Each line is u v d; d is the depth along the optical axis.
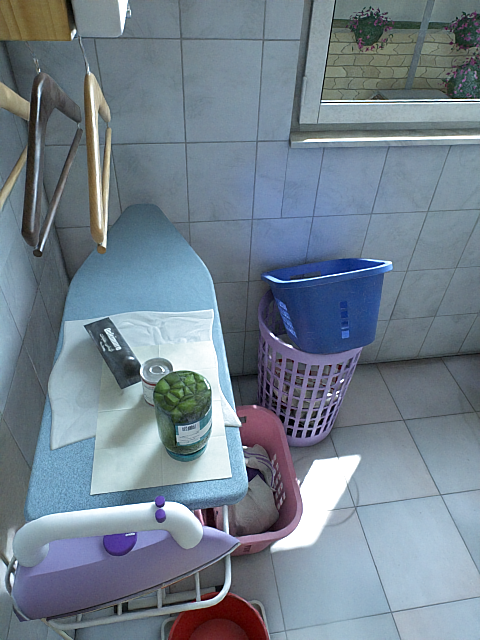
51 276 1.292
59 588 0.535
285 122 1.263
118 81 1.130
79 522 0.513
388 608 1.332
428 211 1.541
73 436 0.736
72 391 0.803
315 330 1.232
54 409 0.773
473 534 1.502
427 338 1.995
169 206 1.380
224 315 1.717
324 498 1.574
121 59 1.100
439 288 1.797
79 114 0.806
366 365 2.043
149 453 0.718
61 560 0.546
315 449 1.715
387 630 1.291
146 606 1.296
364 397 1.908
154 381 0.739
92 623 0.564
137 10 1.039
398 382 1.977
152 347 0.889
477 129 1.416
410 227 1.573
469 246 1.673
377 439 1.758
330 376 1.418
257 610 1.310
